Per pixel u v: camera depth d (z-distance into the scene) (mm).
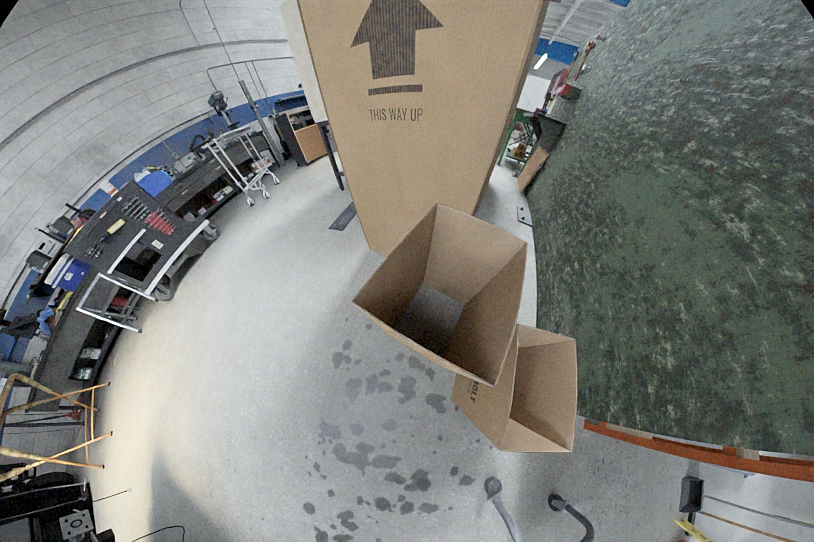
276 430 445
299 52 332
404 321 740
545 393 311
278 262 934
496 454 422
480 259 459
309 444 437
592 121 404
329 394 561
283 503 264
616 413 168
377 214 630
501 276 407
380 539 228
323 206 1261
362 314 756
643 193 209
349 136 353
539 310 718
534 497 282
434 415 529
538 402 319
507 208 1256
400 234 671
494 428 237
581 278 478
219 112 926
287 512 243
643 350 169
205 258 1012
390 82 195
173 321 640
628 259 271
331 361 636
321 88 232
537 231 1002
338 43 130
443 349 672
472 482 367
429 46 119
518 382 445
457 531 245
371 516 290
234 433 389
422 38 109
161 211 500
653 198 177
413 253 415
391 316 546
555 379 300
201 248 1054
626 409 150
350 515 284
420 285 793
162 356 477
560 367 300
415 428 503
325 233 1062
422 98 209
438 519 284
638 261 234
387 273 322
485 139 231
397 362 645
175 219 641
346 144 382
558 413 241
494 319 312
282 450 402
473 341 367
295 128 1940
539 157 1142
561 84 915
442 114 224
